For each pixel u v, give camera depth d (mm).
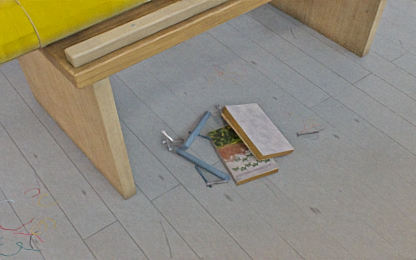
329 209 1046
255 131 1131
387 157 1146
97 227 1013
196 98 1281
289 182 1095
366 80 1334
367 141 1181
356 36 1369
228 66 1372
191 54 1408
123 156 944
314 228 1014
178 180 1097
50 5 672
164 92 1297
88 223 1019
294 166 1126
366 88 1312
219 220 1026
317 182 1095
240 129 1124
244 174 1087
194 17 783
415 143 1177
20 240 991
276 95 1291
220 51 1418
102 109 814
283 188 1083
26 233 1002
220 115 1239
